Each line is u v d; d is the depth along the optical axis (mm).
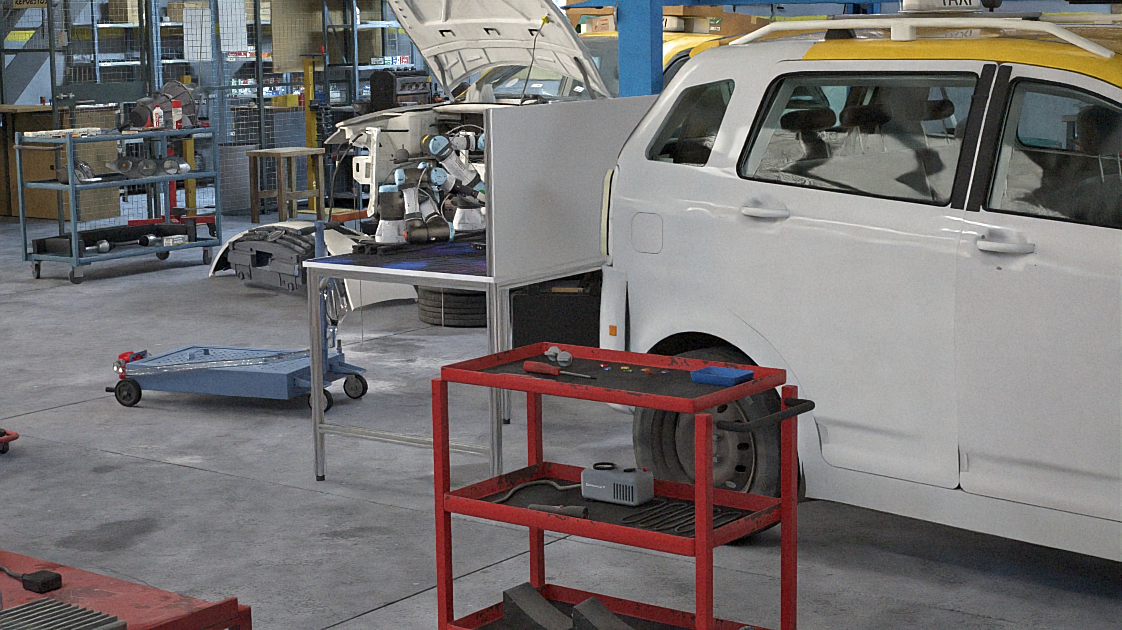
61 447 7622
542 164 6566
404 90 14571
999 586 5610
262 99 16252
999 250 5212
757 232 5821
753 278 5845
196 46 15630
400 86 14530
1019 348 5211
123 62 18035
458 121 12359
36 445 7664
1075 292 5074
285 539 6238
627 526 4553
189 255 13683
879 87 7183
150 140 14488
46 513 6607
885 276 5504
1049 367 5155
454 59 12263
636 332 6253
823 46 5845
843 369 5665
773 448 5877
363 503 6683
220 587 5724
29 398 8617
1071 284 5079
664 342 6332
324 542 6196
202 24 15370
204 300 11507
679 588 5646
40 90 17822
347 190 17291
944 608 5416
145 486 6969
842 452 5740
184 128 12963
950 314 5361
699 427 4250
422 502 6685
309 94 16409
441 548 4764
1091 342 5054
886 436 5613
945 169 6670
